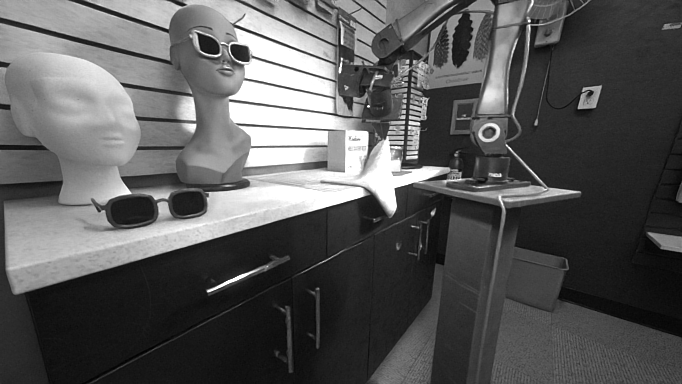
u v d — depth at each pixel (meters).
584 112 1.524
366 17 1.326
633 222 1.487
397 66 0.655
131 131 0.513
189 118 0.759
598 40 1.452
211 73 0.581
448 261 0.628
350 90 0.642
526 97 1.671
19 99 0.443
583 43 1.486
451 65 1.906
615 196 1.509
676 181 1.365
